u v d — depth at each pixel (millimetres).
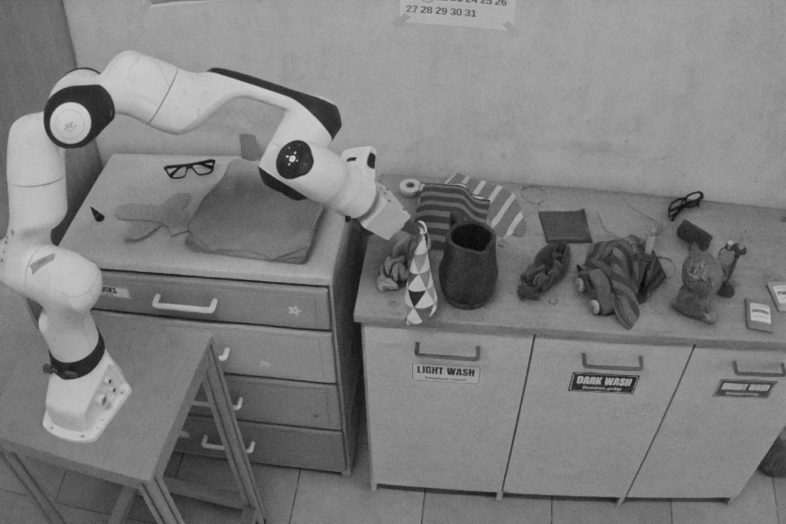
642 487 2147
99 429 1468
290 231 1830
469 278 1639
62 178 1240
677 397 1828
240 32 1826
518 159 2004
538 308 1719
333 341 1916
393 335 1777
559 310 1713
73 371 1429
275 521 2272
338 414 2106
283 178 1246
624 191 2029
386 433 2067
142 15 1808
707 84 1755
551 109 1882
